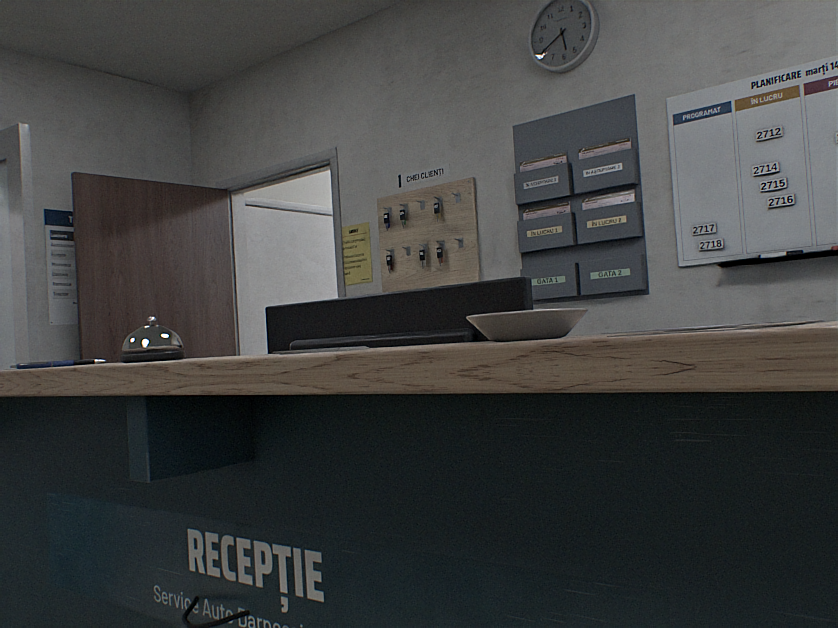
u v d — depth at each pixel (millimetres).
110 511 1190
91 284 3805
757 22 2597
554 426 700
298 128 4040
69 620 1278
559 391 508
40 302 3873
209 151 4529
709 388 445
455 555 772
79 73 4123
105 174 4199
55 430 1301
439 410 783
